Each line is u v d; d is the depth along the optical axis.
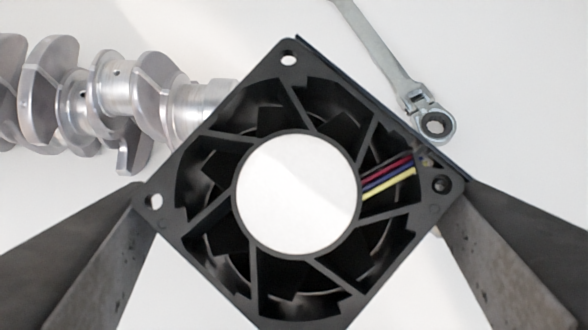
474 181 0.115
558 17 0.394
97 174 0.381
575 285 0.074
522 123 0.360
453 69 0.385
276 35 0.416
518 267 0.082
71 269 0.084
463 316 0.312
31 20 0.453
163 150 0.383
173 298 0.336
